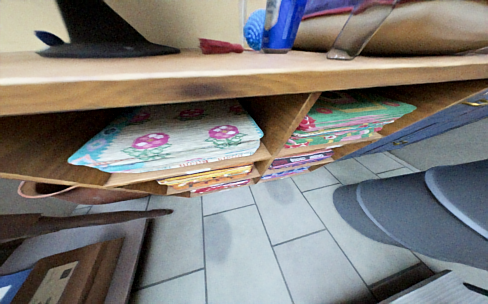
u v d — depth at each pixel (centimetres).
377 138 41.7
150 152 21.2
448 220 34.3
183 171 30.1
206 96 10.6
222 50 19.2
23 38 26.8
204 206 75.6
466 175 34.0
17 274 38.5
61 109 8.9
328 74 11.4
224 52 19.7
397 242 50.3
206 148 25.2
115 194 55.2
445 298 41.9
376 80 13.5
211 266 55.5
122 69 9.1
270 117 27.7
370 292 50.1
